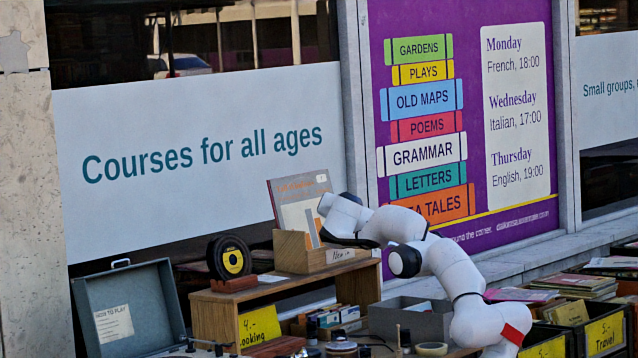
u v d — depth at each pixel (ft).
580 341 15.924
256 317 14.479
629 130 25.204
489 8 21.518
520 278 21.000
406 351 13.964
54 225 14.177
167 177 16.483
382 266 19.781
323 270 14.729
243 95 17.407
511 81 22.107
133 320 13.680
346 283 15.671
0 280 13.698
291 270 14.717
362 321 15.209
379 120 19.549
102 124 15.672
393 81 19.749
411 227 12.807
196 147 16.825
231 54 34.617
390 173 19.809
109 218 15.825
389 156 19.770
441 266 12.365
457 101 20.989
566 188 23.290
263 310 14.573
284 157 18.058
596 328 16.218
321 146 18.616
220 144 17.139
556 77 23.080
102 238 15.761
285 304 19.194
